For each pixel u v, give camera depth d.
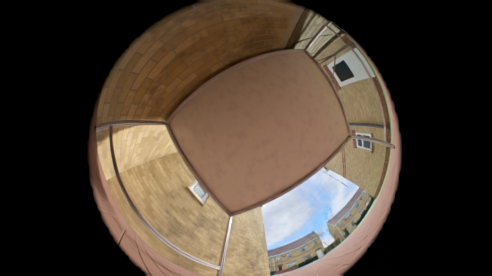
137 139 0.487
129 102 0.168
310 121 0.629
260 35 0.272
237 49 0.397
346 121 0.571
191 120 0.666
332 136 0.639
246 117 0.651
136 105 0.250
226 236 0.564
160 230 0.562
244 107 0.634
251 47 0.410
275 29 0.189
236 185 0.775
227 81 0.589
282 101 0.610
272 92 0.598
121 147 0.283
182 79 0.427
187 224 1.079
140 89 0.193
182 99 0.636
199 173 0.767
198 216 1.422
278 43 0.384
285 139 0.673
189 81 0.496
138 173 0.727
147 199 0.692
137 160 0.692
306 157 0.697
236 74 0.572
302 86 0.562
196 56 0.305
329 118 0.604
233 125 0.667
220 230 1.619
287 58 0.496
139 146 0.583
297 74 0.536
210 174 0.763
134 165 0.673
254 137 0.681
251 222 3.090
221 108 0.641
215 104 0.635
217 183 0.780
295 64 0.507
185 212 1.225
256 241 2.352
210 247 1.042
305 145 0.675
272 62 0.525
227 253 1.174
